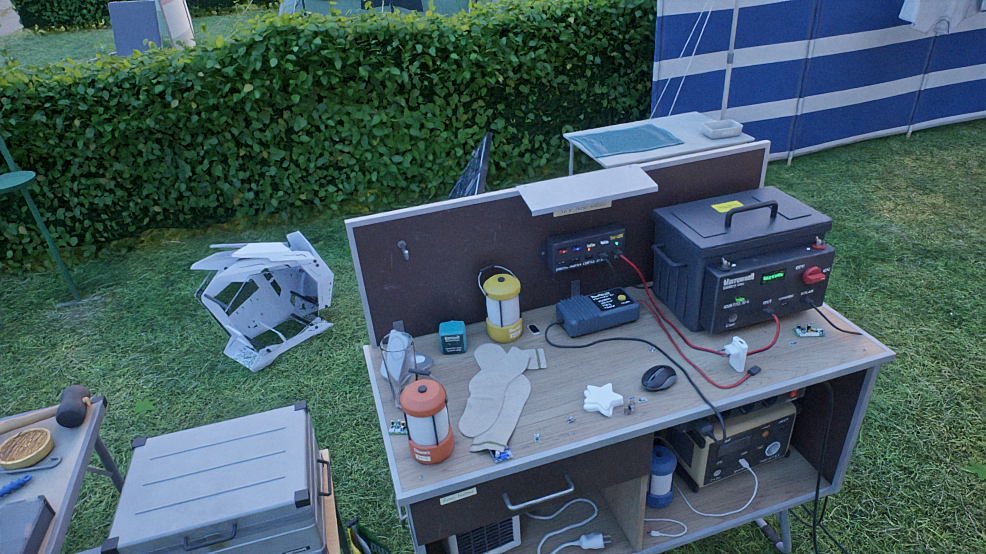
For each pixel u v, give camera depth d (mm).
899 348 2509
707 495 1614
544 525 1571
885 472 2000
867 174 3938
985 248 3093
